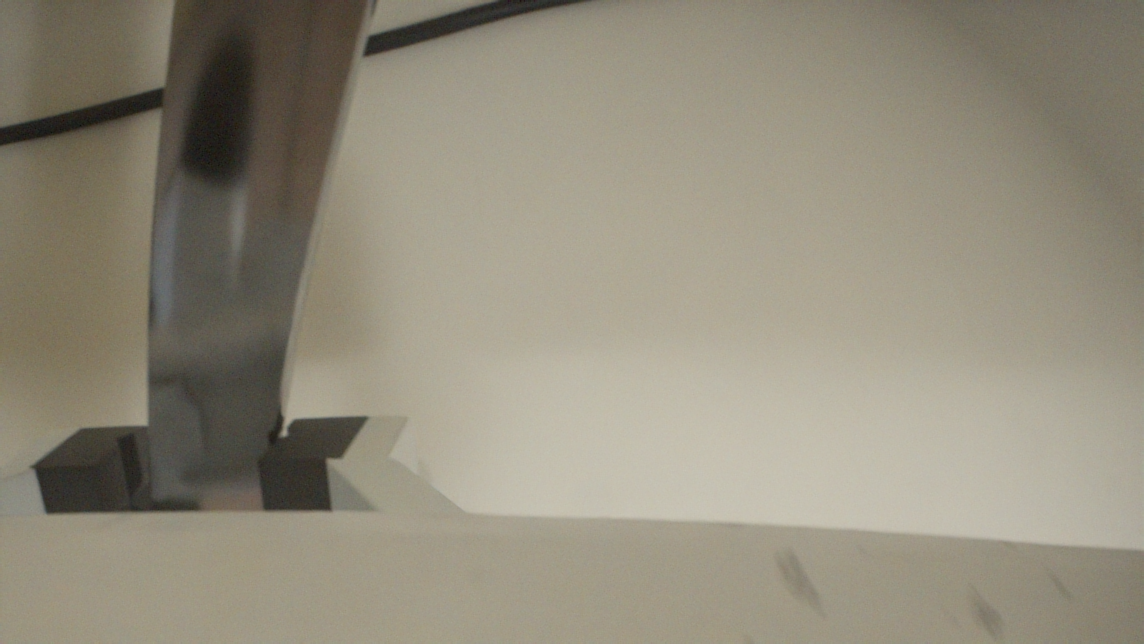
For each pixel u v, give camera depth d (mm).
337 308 152
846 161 138
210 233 87
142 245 150
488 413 155
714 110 138
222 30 77
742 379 151
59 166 146
